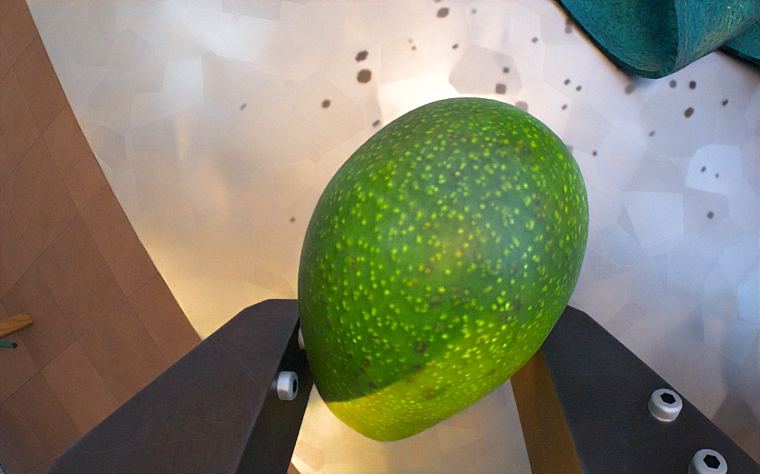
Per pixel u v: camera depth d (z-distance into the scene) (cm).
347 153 12.2
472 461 13.0
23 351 126.0
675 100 10.5
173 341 113.4
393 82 11.7
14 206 116.9
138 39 12.6
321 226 7.6
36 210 115.3
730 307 11.0
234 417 7.0
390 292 6.5
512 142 6.6
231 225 13.0
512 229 6.2
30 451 135.5
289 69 12.0
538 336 7.1
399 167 6.8
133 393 119.2
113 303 115.0
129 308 114.2
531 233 6.2
